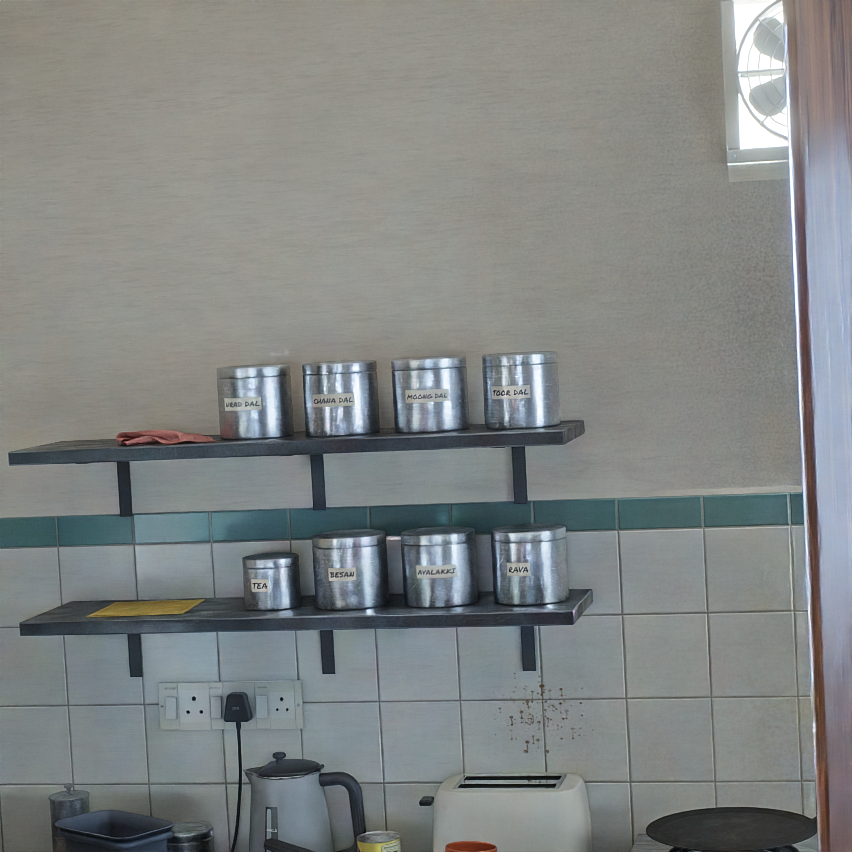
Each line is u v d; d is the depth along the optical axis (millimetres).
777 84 3547
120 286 3858
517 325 3712
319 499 3800
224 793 3884
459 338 3735
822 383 429
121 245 3852
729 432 3649
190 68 3801
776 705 3663
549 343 3703
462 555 3586
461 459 3750
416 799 3809
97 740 3928
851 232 426
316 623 3563
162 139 3822
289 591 3660
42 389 3904
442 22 3701
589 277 3680
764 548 3648
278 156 3780
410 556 3595
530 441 3465
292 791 3642
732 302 3632
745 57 9058
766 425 3635
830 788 435
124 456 3612
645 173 3647
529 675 3749
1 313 3910
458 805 3550
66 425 3899
